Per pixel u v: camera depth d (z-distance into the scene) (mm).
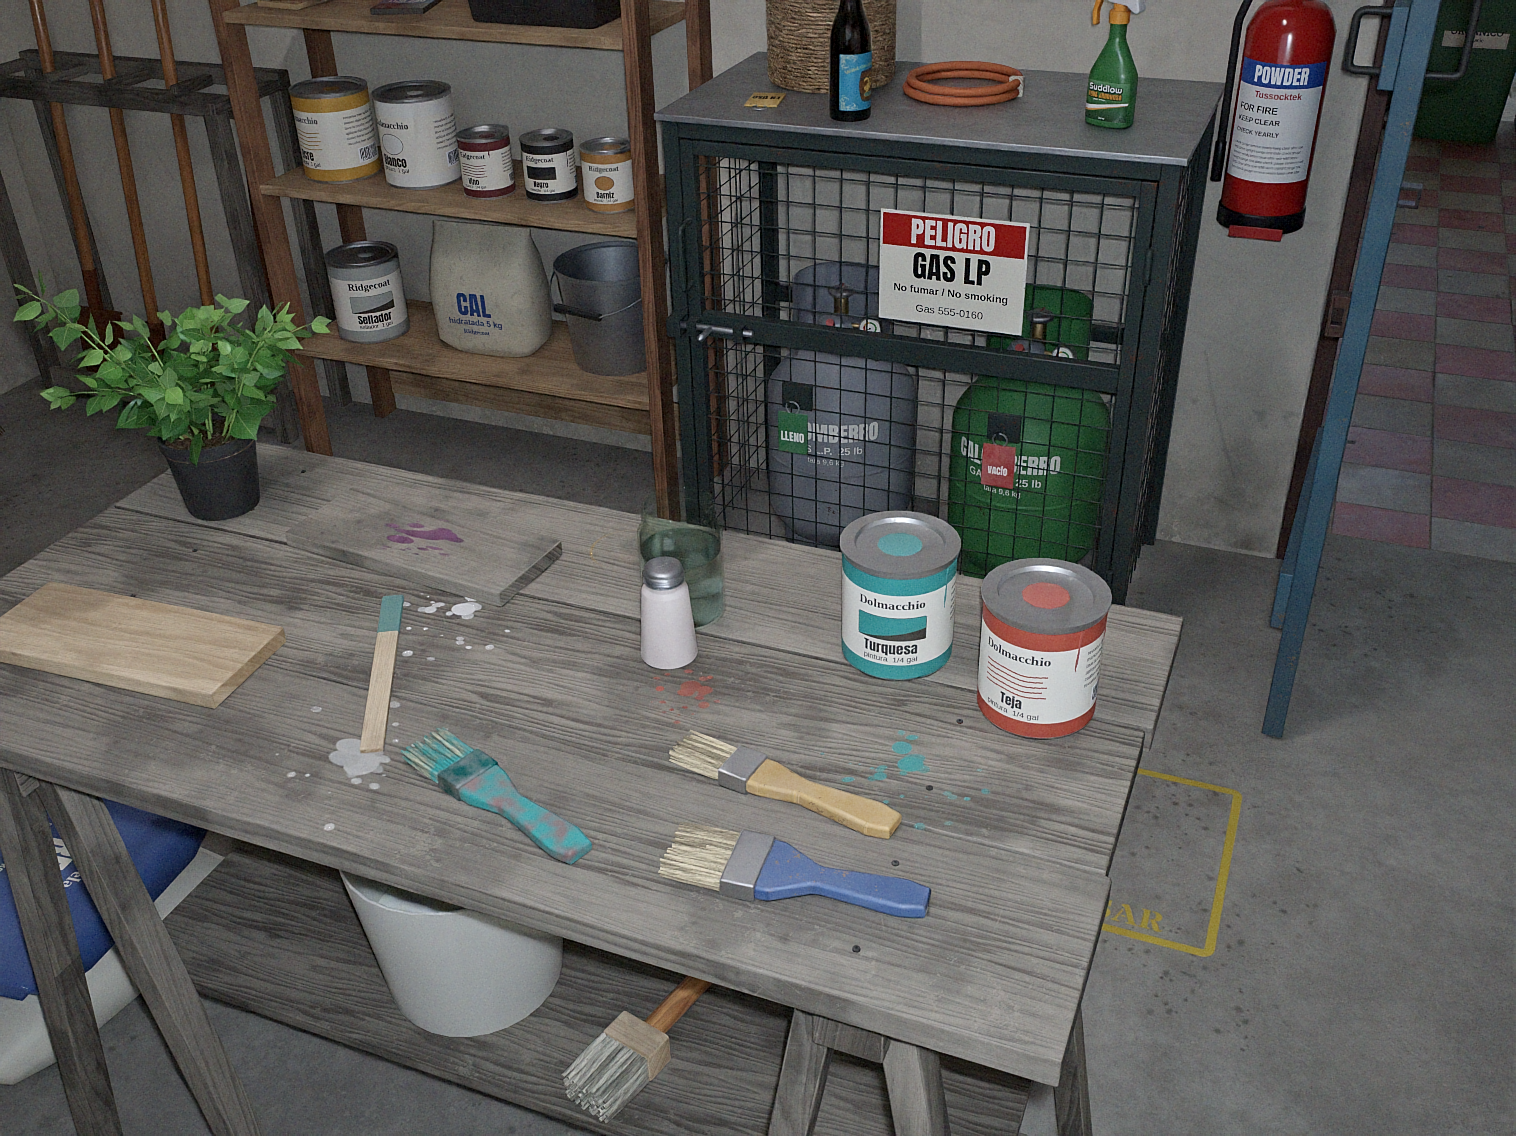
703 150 2548
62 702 1409
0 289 3862
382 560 1582
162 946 1581
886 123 2442
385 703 1384
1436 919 2183
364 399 3816
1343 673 2708
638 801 1264
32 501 3410
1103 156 2277
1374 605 2895
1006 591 1307
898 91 2618
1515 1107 1901
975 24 2729
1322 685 2679
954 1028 1047
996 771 1285
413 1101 1955
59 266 4000
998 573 1325
